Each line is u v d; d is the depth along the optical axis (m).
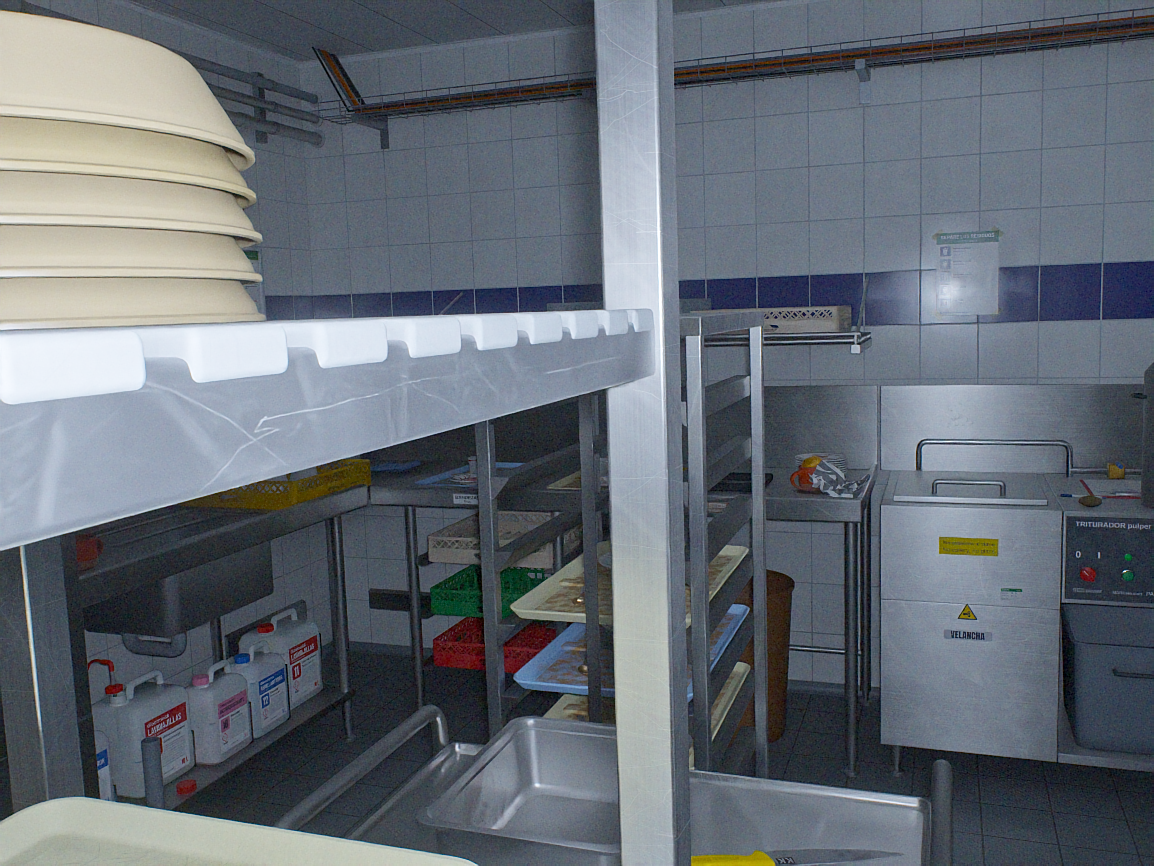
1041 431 3.676
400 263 4.480
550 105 4.170
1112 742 3.130
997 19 3.596
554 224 4.225
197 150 0.424
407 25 3.989
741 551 2.131
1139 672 3.074
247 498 3.508
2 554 0.725
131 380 0.195
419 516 4.600
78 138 0.376
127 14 3.584
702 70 3.825
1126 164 3.519
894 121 3.747
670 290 0.558
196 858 0.621
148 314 0.396
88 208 0.377
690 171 4.014
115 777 2.952
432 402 0.312
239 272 0.442
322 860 0.600
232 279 0.460
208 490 0.218
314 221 4.596
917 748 3.549
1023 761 3.423
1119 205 3.541
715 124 3.961
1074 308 3.625
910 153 3.742
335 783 1.322
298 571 4.557
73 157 0.372
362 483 3.841
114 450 0.193
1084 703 3.140
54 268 0.369
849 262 3.858
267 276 4.334
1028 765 3.393
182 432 0.210
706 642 1.613
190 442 0.212
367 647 4.772
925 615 3.219
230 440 0.224
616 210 0.548
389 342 0.290
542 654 1.898
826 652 3.973
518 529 4.248
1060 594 3.081
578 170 4.164
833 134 3.822
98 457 0.189
